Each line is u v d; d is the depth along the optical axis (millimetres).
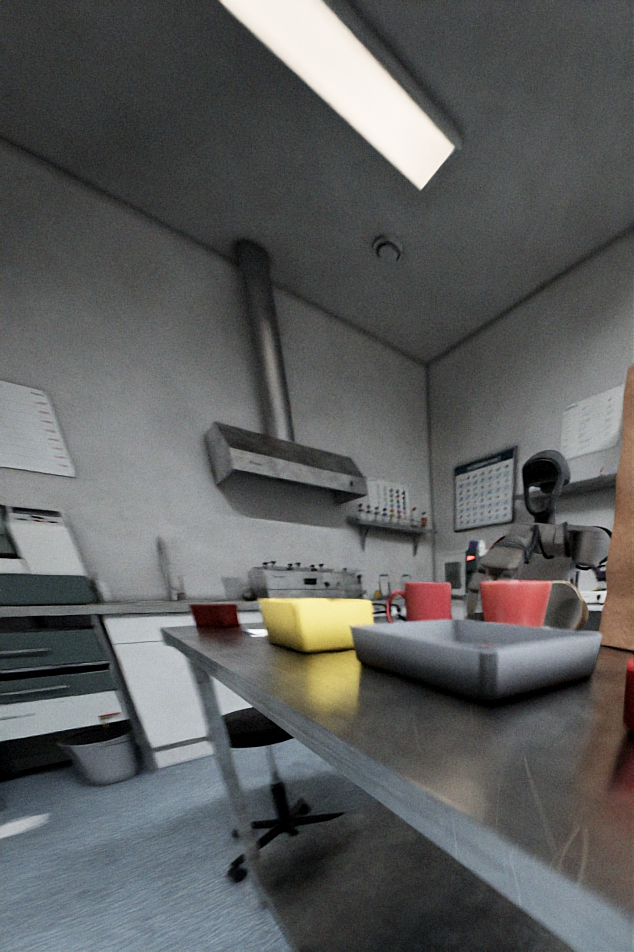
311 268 2146
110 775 1892
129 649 1816
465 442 2989
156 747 2048
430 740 216
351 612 532
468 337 2723
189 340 2068
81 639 1697
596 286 2071
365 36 1220
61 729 1743
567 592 686
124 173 1660
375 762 193
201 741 2195
